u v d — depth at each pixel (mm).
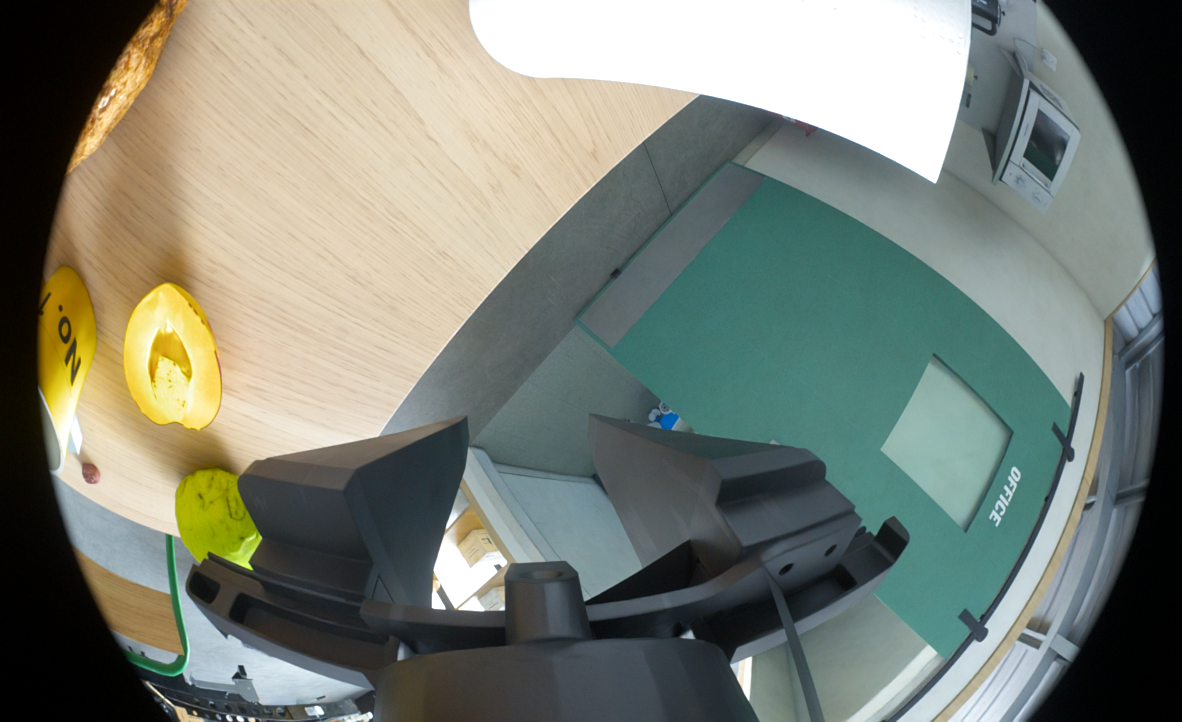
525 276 1225
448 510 93
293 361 184
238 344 146
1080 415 389
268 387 176
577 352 1696
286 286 157
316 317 184
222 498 135
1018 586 366
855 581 54
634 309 1418
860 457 889
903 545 54
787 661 1834
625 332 1396
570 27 101
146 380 73
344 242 173
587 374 1868
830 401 995
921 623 552
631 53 100
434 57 139
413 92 146
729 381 1164
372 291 205
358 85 122
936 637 489
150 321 69
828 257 1160
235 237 116
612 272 1519
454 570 2304
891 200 1153
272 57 74
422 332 252
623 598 63
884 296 1016
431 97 155
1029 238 720
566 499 2099
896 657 864
